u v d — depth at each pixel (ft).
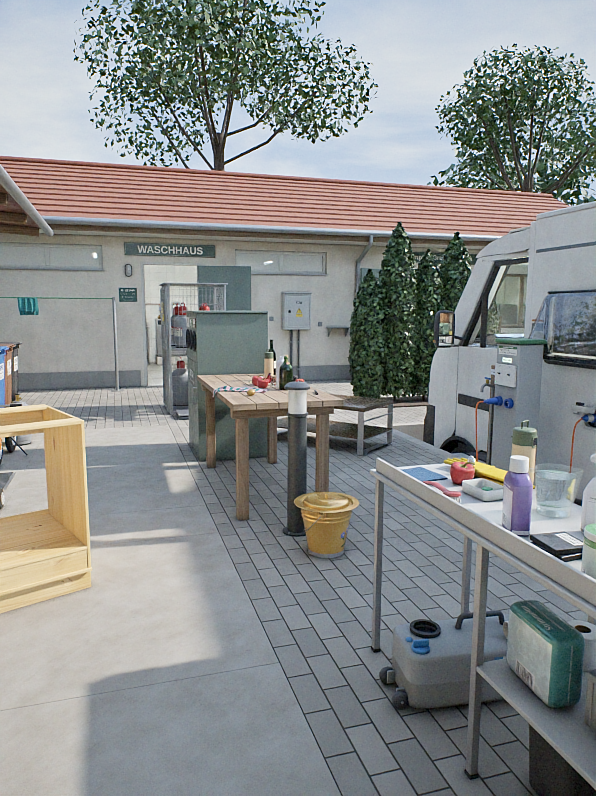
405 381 27.181
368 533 11.477
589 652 5.192
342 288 35.882
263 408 11.555
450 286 27.043
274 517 12.346
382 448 18.529
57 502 10.050
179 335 24.221
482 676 5.224
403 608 8.596
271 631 7.971
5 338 30.923
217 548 10.735
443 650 6.388
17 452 17.874
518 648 5.049
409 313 26.558
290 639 7.779
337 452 17.992
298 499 10.630
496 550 4.848
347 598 8.889
